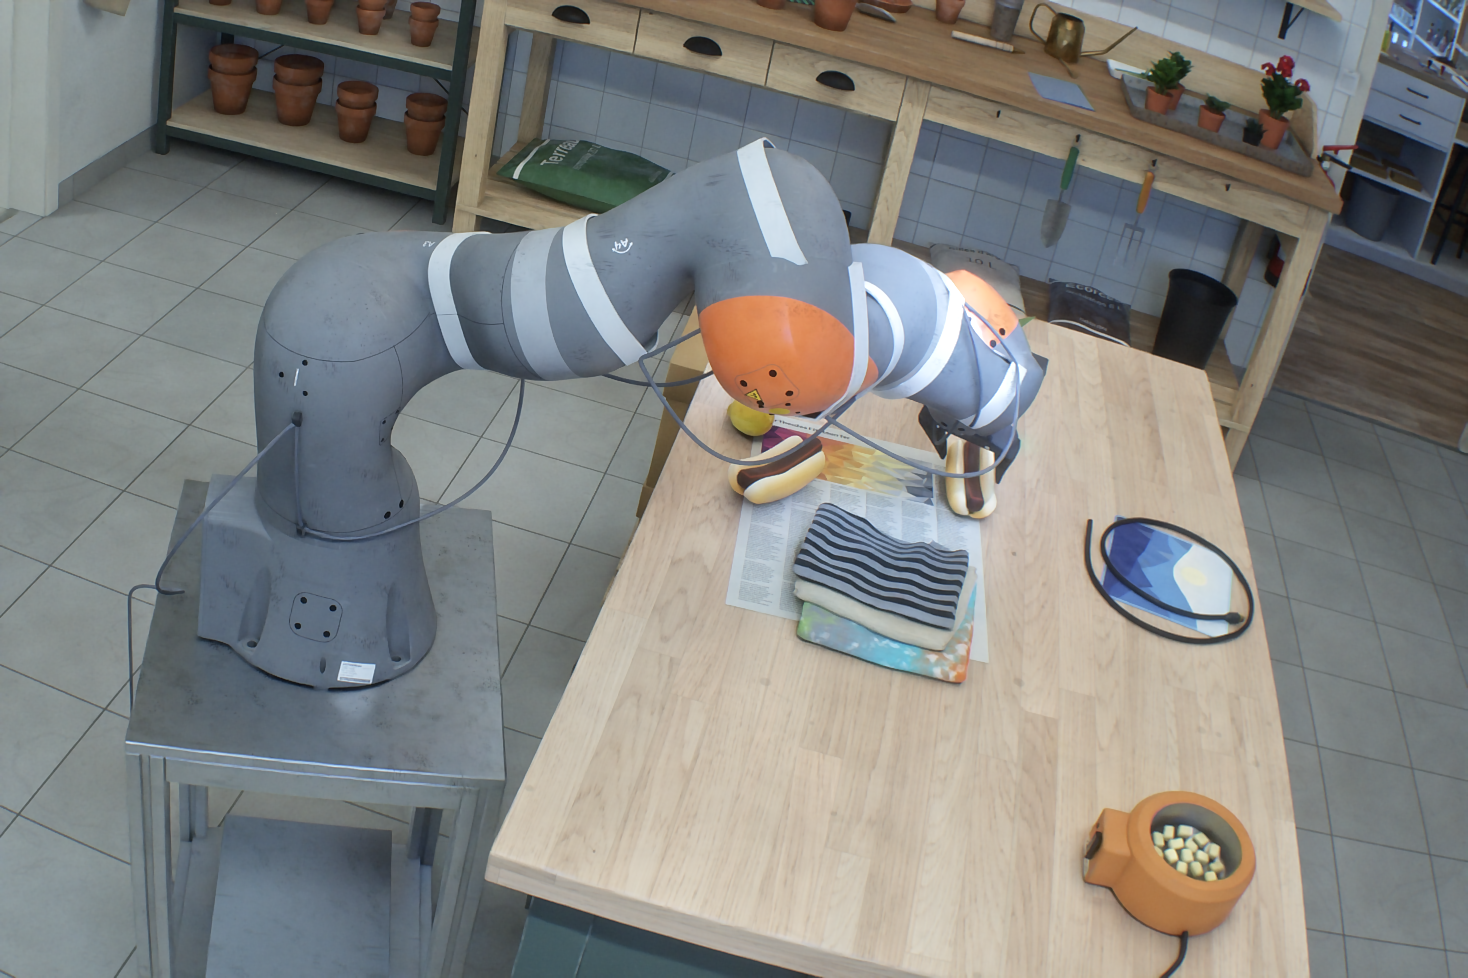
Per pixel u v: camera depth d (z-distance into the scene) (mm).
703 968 1212
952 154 4234
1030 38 3975
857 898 1153
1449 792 2550
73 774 2318
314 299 1334
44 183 4077
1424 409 4318
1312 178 3329
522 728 2580
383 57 4231
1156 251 4126
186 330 3664
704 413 1838
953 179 4266
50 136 4021
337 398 1332
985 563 1619
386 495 1435
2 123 4021
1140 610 1565
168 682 1468
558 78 4555
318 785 1416
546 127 4641
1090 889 1170
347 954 1792
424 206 4514
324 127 4665
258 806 2327
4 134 4035
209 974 1727
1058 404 1990
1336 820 2480
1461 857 2358
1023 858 1204
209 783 1414
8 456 3085
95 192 4315
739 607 1499
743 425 1780
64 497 2989
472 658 1569
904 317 1270
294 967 1760
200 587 1512
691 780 1266
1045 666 1459
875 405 1915
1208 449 1933
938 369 1327
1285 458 3845
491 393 3591
